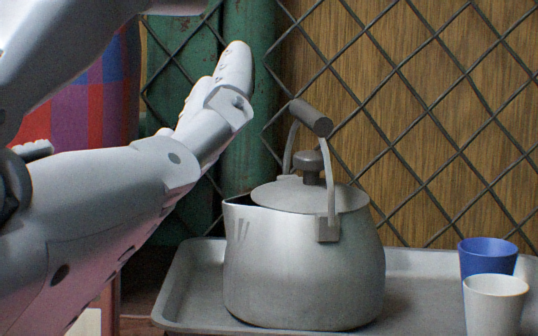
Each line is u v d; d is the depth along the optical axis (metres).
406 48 1.583
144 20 1.546
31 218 0.362
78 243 0.370
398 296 1.434
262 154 1.573
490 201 1.618
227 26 1.547
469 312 1.318
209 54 1.553
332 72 1.545
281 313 1.324
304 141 1.616
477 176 1.560
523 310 1.410
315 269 1.314
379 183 1.622
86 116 1.316
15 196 0.359
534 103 1.588
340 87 1.599
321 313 1.322
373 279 1.344
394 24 1.577
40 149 0.385
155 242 1.609
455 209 1.623
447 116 1.598
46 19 0.350
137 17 1.419
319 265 1.315
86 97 1.312
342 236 1.324
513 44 1.574
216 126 0.435
